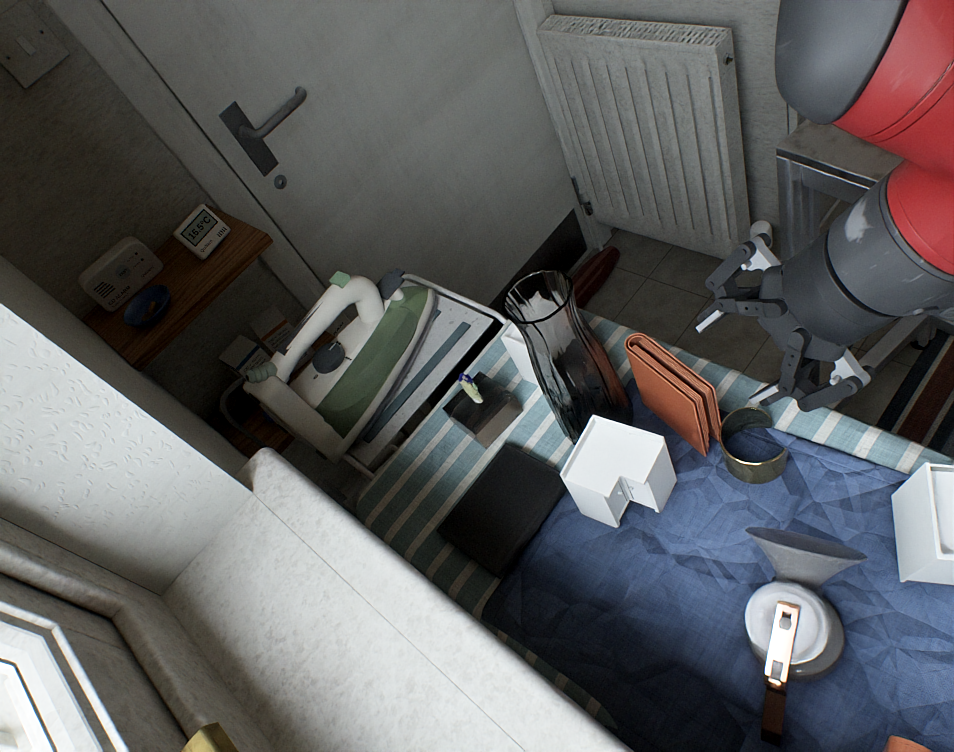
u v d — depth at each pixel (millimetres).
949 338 1626
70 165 1114
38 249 1126
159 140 1192
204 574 589
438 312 993
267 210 1380
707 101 1436
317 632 519
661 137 1596
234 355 1349
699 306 1940
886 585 583
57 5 1012
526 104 1766
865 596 584
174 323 1099
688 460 710
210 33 1186
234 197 1305
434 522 781
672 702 592
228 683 521
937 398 1558
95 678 417
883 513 616
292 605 540
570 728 420
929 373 1596
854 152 896
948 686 530
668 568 656
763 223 1653
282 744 479
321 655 507
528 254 1992
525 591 694
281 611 541
